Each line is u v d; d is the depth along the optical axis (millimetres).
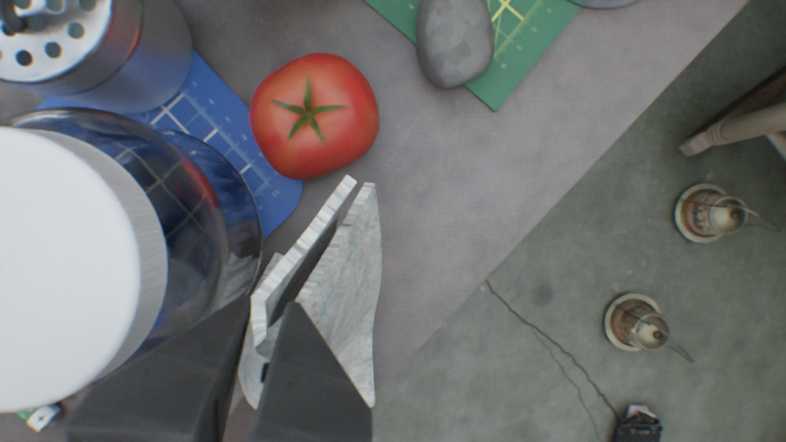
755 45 1094
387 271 313
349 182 184
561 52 308
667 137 1100
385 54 304
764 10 1089
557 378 1127
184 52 283
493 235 314
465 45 271
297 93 253
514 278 1110
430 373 1117
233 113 300
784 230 1122
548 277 1112
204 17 300
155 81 266
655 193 1107
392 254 312
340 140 256
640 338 1029
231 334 150
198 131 300
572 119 311
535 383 1126
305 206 309
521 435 1133
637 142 1099
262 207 304
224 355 140
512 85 305
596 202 1105
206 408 122
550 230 1105
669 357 1133
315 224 177
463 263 314
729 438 1150
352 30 303
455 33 268
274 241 310
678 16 309
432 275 314
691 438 1147
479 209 312
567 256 1110
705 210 1033
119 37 216
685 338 1131
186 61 288
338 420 123
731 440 1150
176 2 299
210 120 300
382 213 311
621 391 1134
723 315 1130
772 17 1091
